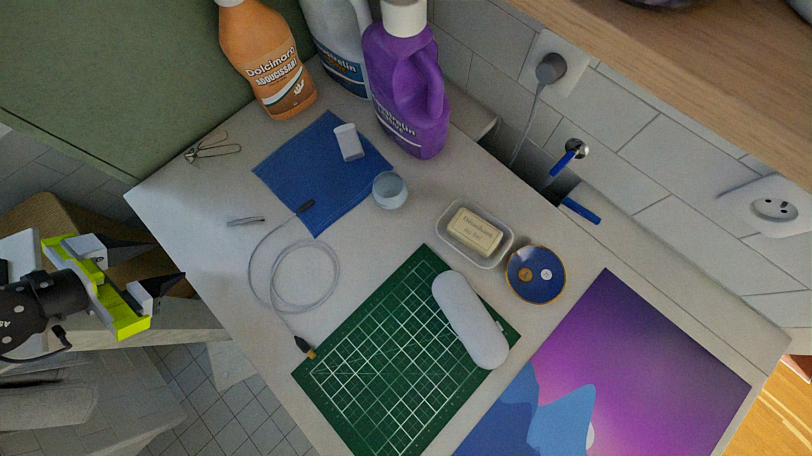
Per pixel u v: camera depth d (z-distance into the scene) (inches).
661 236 21.70
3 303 12.00
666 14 7.19
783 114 6.29
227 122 25.96
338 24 20.94
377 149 24.77
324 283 21.60
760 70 6.64
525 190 23.36
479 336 18.64
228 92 24.80
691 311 20.40
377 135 25.17
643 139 17.68
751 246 17.53
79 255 16.63
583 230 22.29
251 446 49.31
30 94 17.03
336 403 19.13
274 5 22.83
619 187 21.39
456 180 23.76
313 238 22.62
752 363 19.42
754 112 6.38
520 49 19.46
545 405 18.87
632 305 20.53
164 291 17.92
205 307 40.90
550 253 21.25
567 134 21.51
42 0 15.07
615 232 22.18
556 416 18.68
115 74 19.01
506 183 23.58
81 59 17.53
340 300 21.21
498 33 19.82
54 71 17.09
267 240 22.67
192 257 22.42
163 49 19.85
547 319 20.48
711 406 18.66
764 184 14.55
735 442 47.87
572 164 23.17
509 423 18.63
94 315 26.54
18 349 19.74
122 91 19.83
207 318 40.32
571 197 23.09
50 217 38.24
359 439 18.50
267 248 22.48
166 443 49.79
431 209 23.08
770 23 7.03
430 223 22.75
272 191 23.73
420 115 20.04
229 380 51.89
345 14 20.83
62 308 14.77
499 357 18.32
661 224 20.97
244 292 21.54
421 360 19.76
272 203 23.56
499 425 18.61
